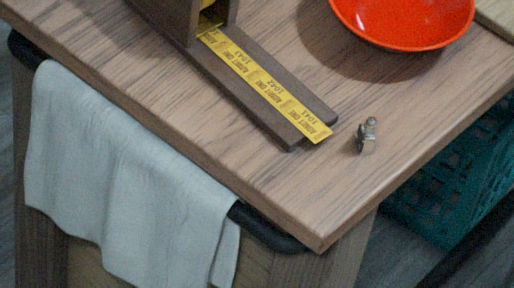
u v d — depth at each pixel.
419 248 2.374
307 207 1.379
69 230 1.686
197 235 1.501
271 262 1.591
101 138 1.519
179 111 1.439
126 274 1.647
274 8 1.552
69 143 1.570
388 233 2.386
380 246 2.367
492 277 2.353
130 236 1.590
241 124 1.438
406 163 1.431
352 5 1.544
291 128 1.426
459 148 2.519
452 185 2.265
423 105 1.486
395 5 1.566
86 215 1.646
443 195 2.455
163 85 1.459
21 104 1.703
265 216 1.547
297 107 1.444
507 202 2.235
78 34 1.491
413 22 1.553
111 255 1.631
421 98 1.492
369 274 2.327
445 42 1.477
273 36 1.524
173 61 1.482
